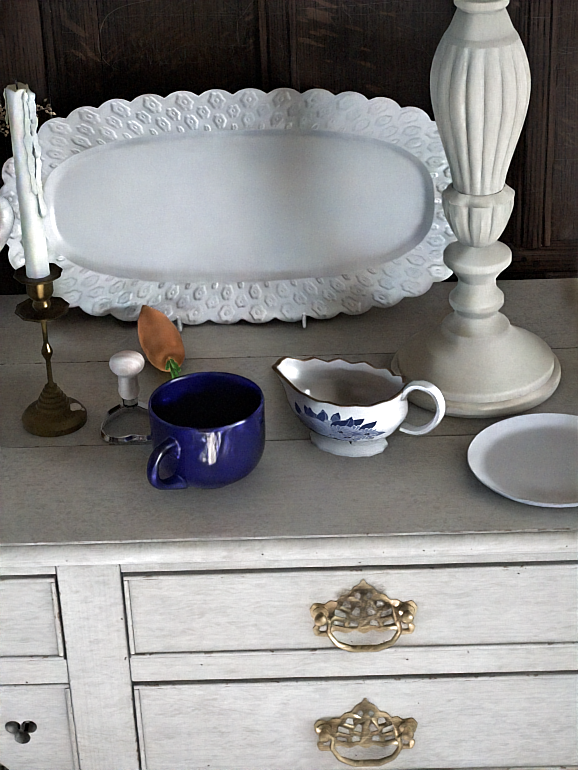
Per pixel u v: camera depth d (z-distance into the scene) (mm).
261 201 1969
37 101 2029
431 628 1703
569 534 1631
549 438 1755
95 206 1972
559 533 1632
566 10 1987
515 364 1819
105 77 2026
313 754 1779
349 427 1717
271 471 1733
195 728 1763
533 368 1825
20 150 1675
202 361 1924
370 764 1765
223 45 2008
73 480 1731
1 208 1872
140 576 1672
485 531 1636
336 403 1794
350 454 1750
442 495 1687
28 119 1660
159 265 1990
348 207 1970
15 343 1974
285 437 1786
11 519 1677
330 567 1673
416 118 1920
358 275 1977
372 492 1696
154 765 1786
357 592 1681
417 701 1746
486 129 1697
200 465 1668
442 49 1691
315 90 1910
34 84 2019
